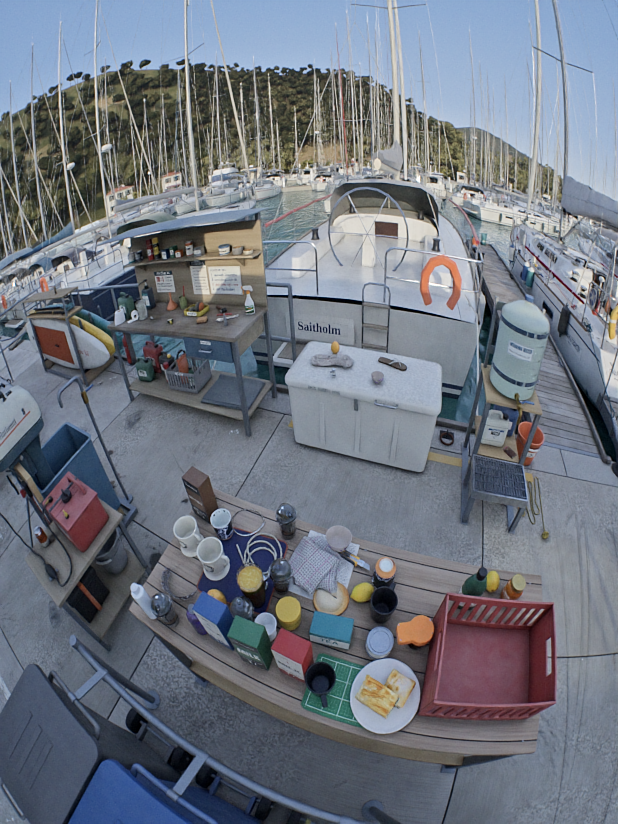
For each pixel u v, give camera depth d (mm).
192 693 1397
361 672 820
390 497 2402
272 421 3147
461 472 2508
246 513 1321
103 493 2103
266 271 5054
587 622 1324
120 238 2594
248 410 3016
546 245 6602
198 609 814
